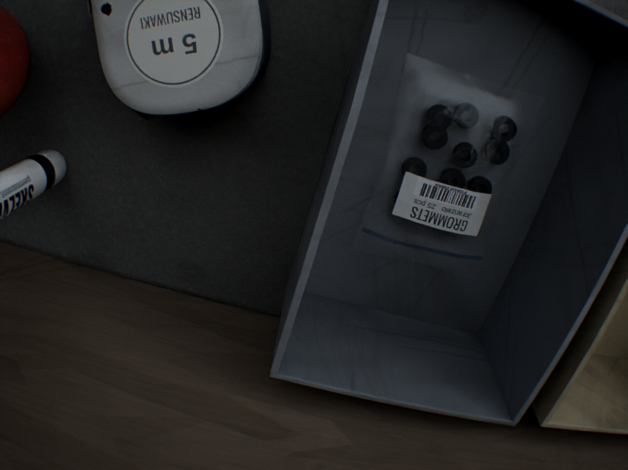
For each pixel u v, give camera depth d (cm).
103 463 15.2
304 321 23.1
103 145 23.5
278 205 24.3
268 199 24.2
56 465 14.4
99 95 22.5
